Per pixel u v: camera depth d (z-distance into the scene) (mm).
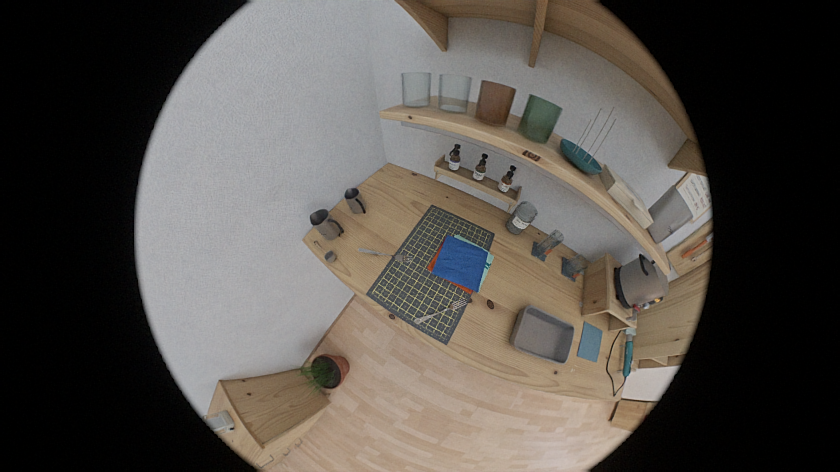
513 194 532
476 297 454
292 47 143
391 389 847
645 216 113
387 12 186
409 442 548
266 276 442
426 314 424
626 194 135
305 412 410
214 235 207
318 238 559
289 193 435
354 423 617
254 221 341
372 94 500
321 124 408
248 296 365
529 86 256
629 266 246
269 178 340
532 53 154
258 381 351
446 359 999
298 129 346
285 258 517
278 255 479
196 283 144
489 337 385
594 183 176
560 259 519
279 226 445
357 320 1150
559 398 623
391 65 379
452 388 858
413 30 239
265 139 266
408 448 506
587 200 188
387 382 880
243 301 342
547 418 522
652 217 109
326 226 492
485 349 365
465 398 800
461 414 714
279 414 261
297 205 488
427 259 521
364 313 1188
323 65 263
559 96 224
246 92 134
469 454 438
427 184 732
